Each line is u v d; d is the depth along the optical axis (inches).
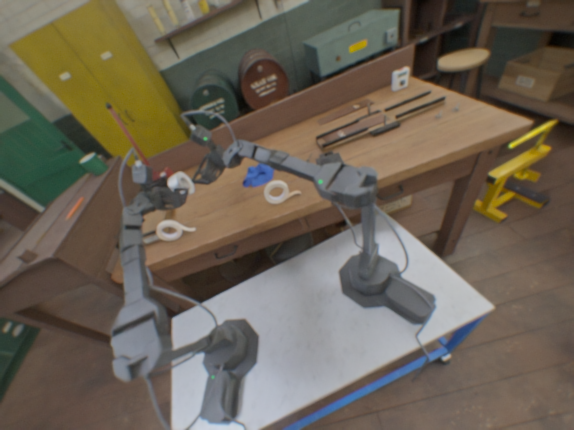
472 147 31.34
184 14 90.14
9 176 103.91
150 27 91.04
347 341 27.11
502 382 38.68
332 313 29.77
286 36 100.40
